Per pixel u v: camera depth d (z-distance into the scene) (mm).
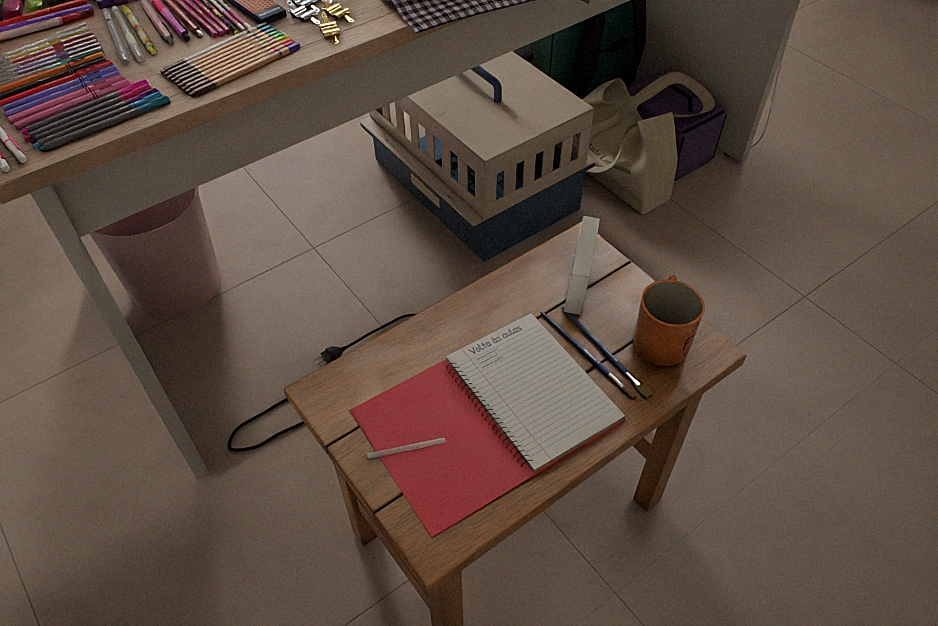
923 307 1707
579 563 1344
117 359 1635
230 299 1740
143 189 1019
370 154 2063
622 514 1401
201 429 1523
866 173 1997
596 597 1306
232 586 1323
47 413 1550
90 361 1632
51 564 1351
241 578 1332
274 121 1078
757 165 2021
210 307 1725
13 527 1395
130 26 1063
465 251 1830
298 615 1291
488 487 941
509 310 1124
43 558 1358
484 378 1032
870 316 1692
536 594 1310
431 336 1094
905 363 1611
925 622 1275
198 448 1496
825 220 1887
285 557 1355
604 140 1917
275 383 1592
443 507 925
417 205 1934
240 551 1363
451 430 992
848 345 1642
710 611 1290
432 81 1212
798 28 2446
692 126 1880
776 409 1542
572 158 1825
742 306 1714
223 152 1059
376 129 1904
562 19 1304
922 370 1599
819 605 1295
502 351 1061
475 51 1228
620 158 1880
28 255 1833
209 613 1295
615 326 1103
